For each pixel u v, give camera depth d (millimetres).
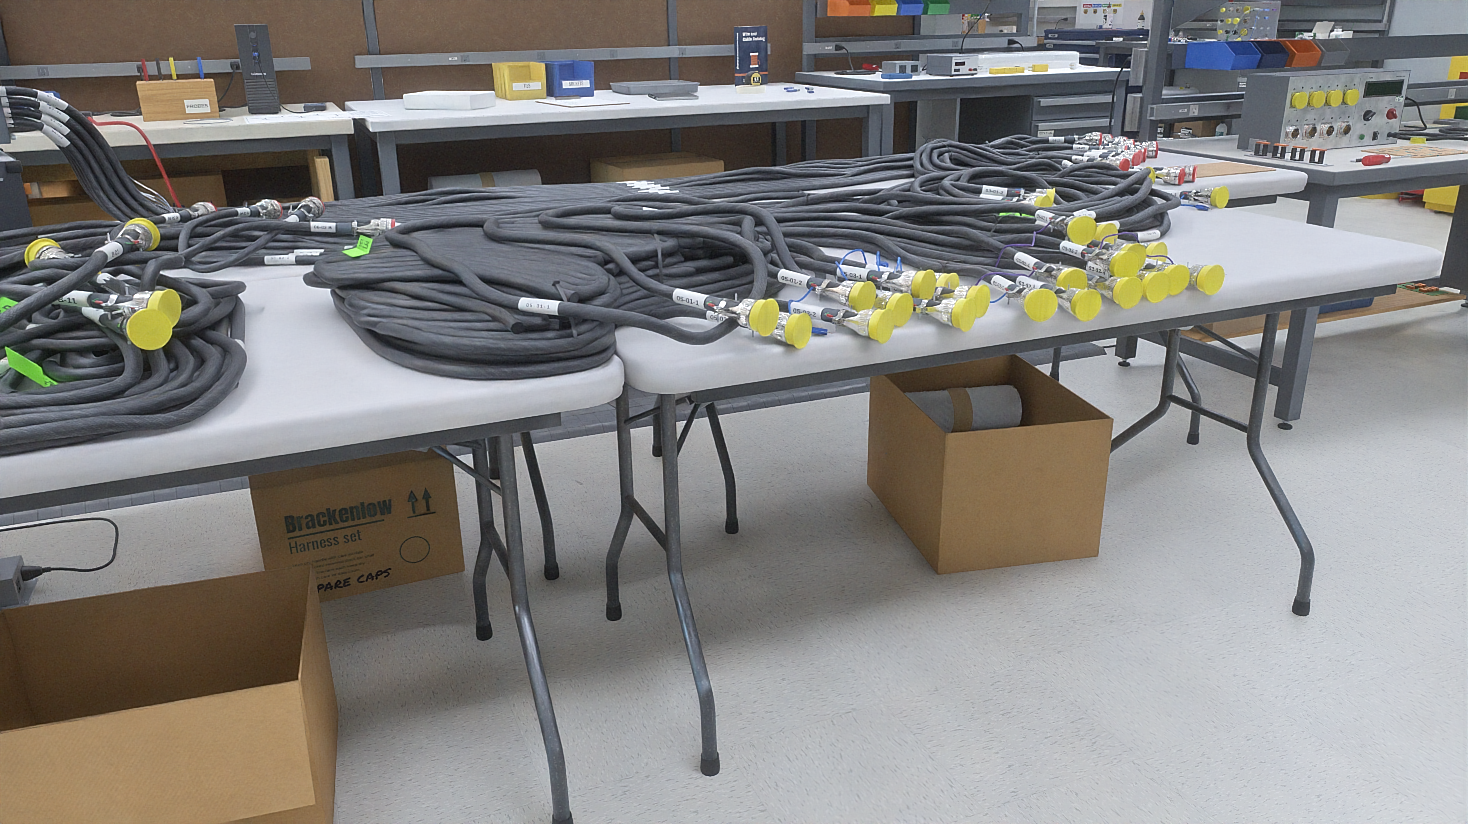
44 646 1736
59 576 2425
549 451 3070
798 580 2355
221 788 1488
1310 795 1692
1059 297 1599
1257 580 2323
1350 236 2054
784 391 3456
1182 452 2990
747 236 1652
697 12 4579
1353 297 1901
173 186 3668
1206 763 1767
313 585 1791
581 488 2828
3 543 2583
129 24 3803
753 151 4877
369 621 2223
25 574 2352
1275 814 1654
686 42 4601
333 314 1635
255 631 1831
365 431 1252
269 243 2023
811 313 1513
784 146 4774
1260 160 3053
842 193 2408
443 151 4352
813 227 2102
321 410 1237
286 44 4014
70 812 1436
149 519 2694
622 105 3713
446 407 1281
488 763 1796
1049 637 2127
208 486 2840
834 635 2146
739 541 2532
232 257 1894
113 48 3807
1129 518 2612
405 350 1415
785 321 1427
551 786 1608
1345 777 1730
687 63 4631
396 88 4210
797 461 2974
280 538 2216
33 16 3689
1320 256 1898
